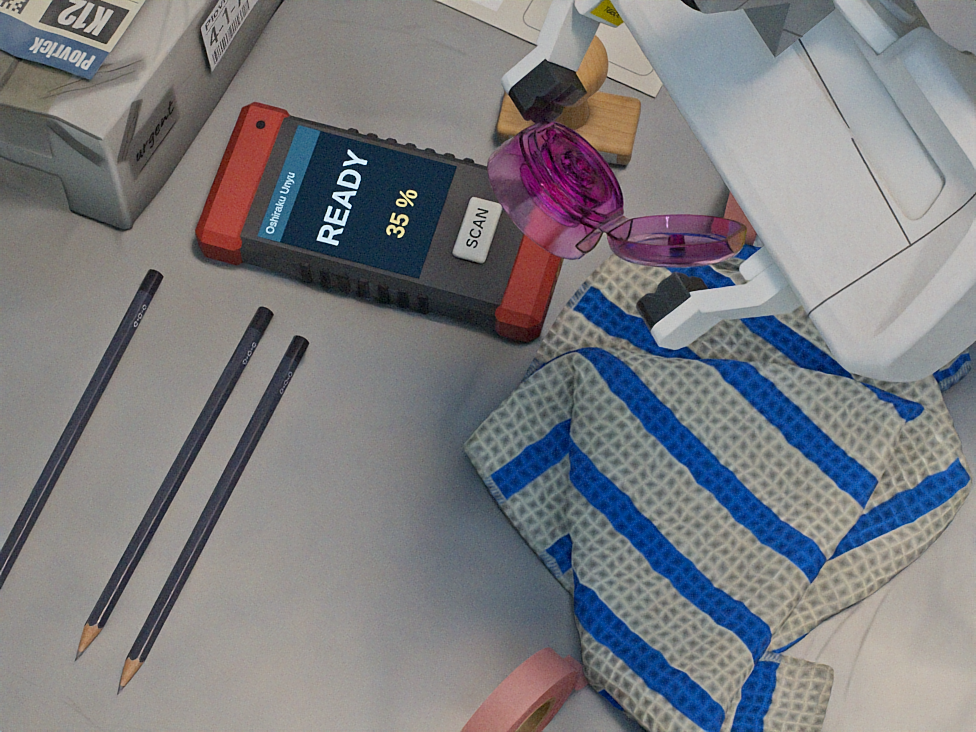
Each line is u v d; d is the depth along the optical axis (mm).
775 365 1093
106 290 1132
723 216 1149
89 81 1082
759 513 1070
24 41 1085
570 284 1135
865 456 1063
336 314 1128
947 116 687
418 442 1104
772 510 1070
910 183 703
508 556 1083
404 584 1078
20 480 1096
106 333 1124
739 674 1035
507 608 1074
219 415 1108
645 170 1158
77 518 1089
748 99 728
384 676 1062
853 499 1062
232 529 1087
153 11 1094
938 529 1076
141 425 1106
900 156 706
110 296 1131
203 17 1103
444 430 1106
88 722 1053
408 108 1170
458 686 1060
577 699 1058
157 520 1082
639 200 1152
